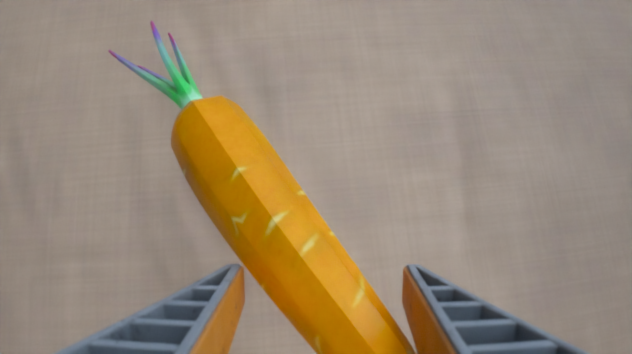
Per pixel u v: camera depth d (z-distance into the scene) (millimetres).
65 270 249
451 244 262
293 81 293
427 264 258
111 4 308
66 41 298
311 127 283
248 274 253
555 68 305
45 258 250
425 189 273
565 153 284
